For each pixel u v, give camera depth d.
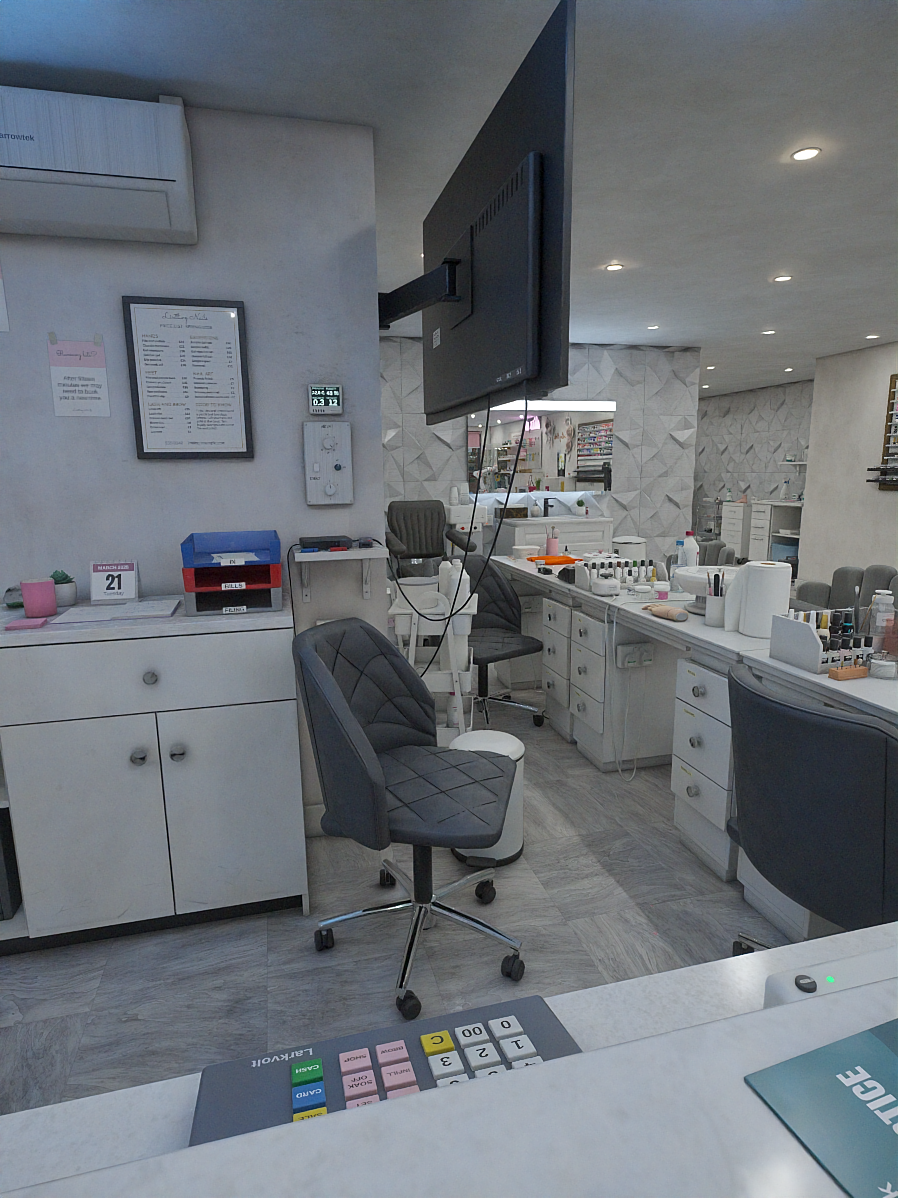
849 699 1.554
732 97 1.915
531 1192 0.145
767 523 8.271
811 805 1.245
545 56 1.374
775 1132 0.158
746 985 0.680
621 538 5.720
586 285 3.859
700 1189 0.145
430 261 2.368
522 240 1.463
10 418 1.952
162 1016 1.616
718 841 2.107
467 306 1.854
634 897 2.040
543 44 1.379
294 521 2.202
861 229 3.003
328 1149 0.155
